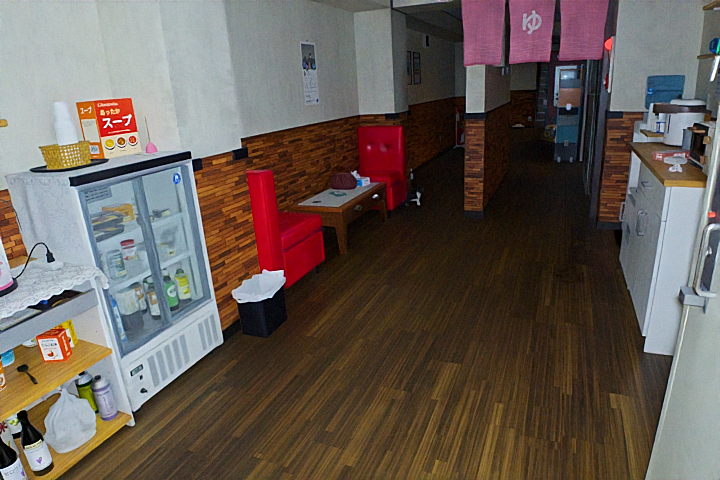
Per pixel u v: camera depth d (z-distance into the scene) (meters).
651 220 2.154
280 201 3.617
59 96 1.938
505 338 2.359
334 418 1.861
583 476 1.495
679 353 0.904
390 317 2.652
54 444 1.596
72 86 1.988
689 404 0.808
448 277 3.143
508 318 2.555
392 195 4.505
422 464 1.602
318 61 3.999
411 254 3.607
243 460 1.664
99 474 1.618
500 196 5.208
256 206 2.641
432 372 2.121
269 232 2.674
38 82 1.847
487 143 4.416
